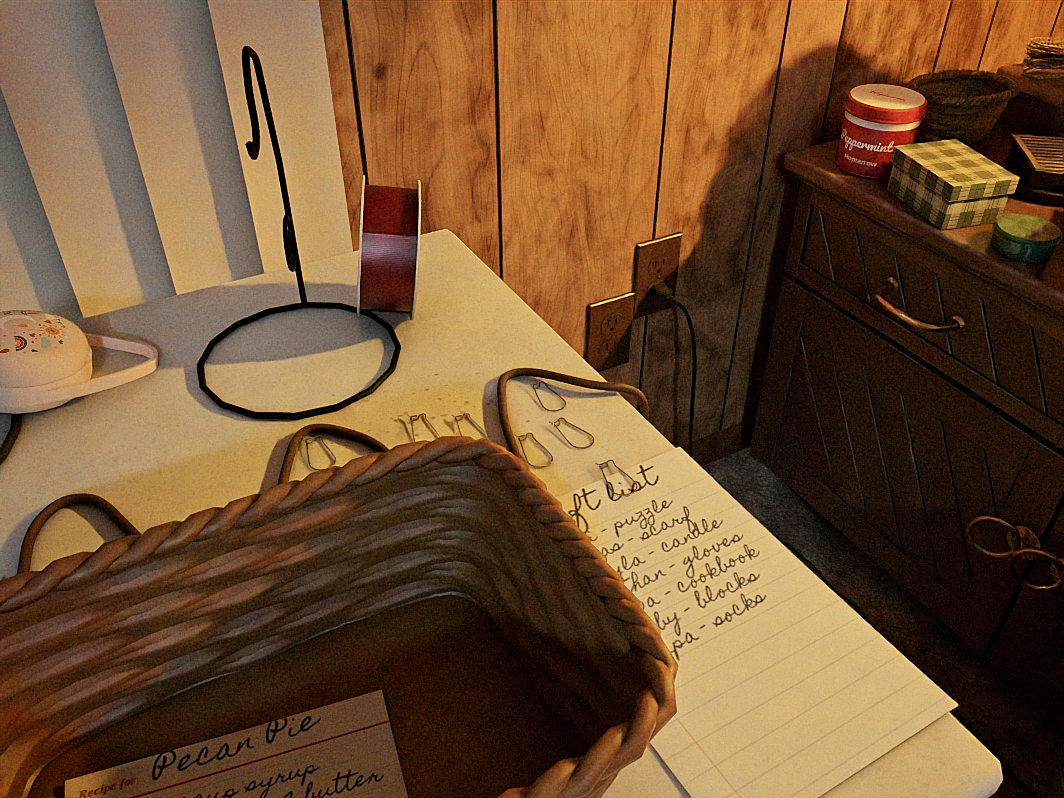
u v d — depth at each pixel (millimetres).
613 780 333
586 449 534
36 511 492
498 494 406
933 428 1090
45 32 640
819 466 1299
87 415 557
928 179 972
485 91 939
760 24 1070
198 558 374
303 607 409
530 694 393
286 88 745
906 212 1006
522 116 977
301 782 360
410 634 418
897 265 1066
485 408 564
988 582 1082
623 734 292
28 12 627
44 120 665
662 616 436
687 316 1168
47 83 655
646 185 1117
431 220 991
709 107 1100
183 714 385
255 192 767
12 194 687
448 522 422
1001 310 958
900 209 1012
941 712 393
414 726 381
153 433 544
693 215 1185
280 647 408
